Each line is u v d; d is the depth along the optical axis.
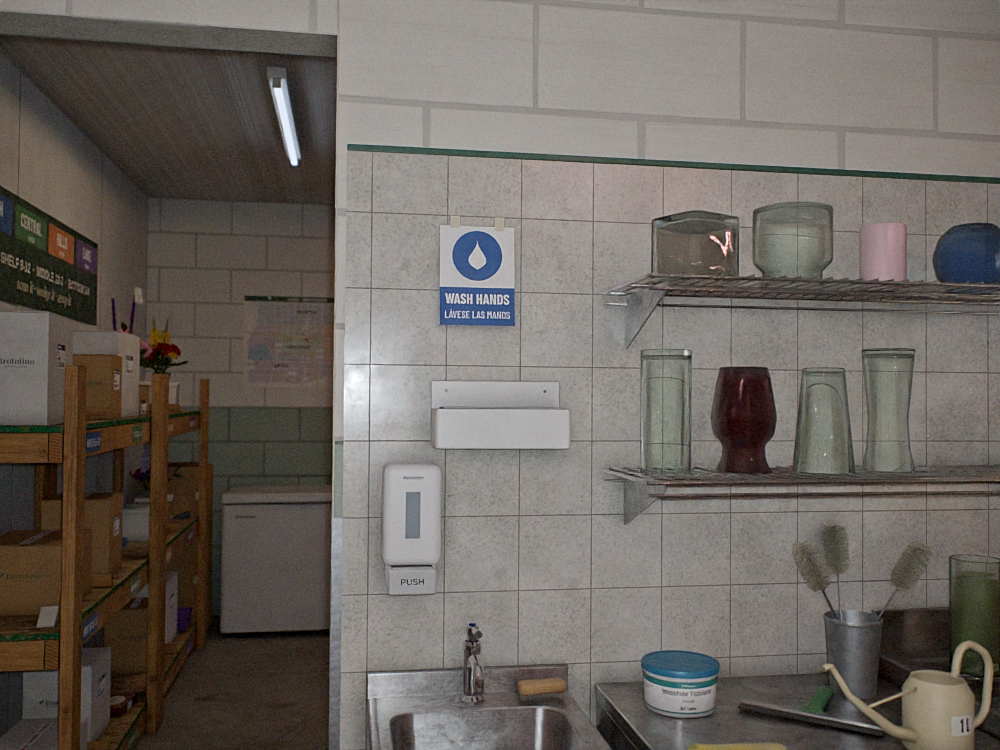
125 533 4.270
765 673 1.909
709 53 1.924
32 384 2.698
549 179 1.855
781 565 1.920
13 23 1.753
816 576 1.761
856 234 1.963
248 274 5.961
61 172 4.096
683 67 1.914
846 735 1.571
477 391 1.816
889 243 1.744
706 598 1.892
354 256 1.788
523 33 1.860
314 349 6.014
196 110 4.061
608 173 1.875
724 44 1.930
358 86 1.802
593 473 1.858
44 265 3.850
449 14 1.835
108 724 3.551
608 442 1.864
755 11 1.943
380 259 1.796
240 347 5.944
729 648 1.898
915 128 1.998
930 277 1.989
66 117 4.159
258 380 5.951
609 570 1.859
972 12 2.027
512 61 1.854
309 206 6.033
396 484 1.699
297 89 3.769
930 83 2.006
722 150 1.925
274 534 5.372
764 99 1.941
